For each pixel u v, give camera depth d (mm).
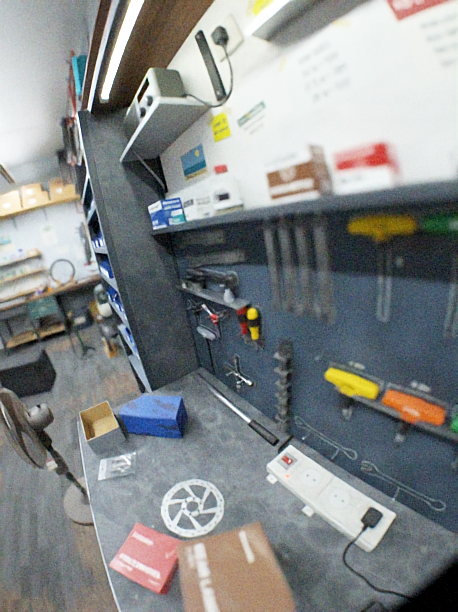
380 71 160
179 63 505
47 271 4110
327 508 242
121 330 1268
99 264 1315
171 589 171
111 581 187
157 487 435
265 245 448
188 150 618
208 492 395
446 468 118
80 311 4291
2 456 1223
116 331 3450
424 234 161
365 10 127
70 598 310
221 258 592
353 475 301
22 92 1859
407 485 173
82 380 2341
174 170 725
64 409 1856
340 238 293
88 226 1273
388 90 164
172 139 649
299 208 266
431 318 179
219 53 370
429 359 181
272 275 444
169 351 890
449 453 122
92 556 557
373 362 269
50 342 3620
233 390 740
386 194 161
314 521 242
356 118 220
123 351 2883
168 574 187
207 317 719
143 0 292
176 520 333
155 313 855
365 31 145
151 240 832
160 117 481
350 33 163
